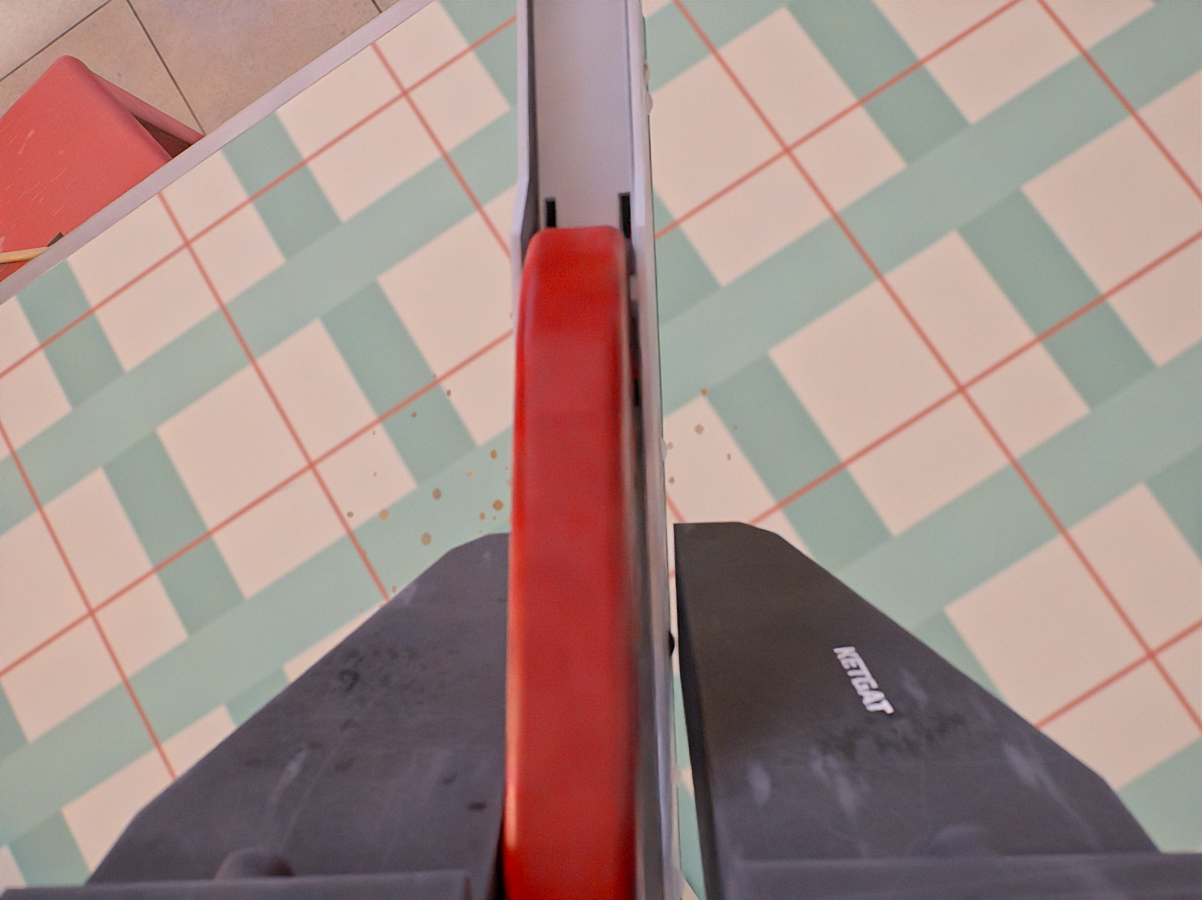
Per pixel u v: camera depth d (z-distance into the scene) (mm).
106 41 1186
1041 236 269
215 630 291
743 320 278
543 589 72
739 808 70
